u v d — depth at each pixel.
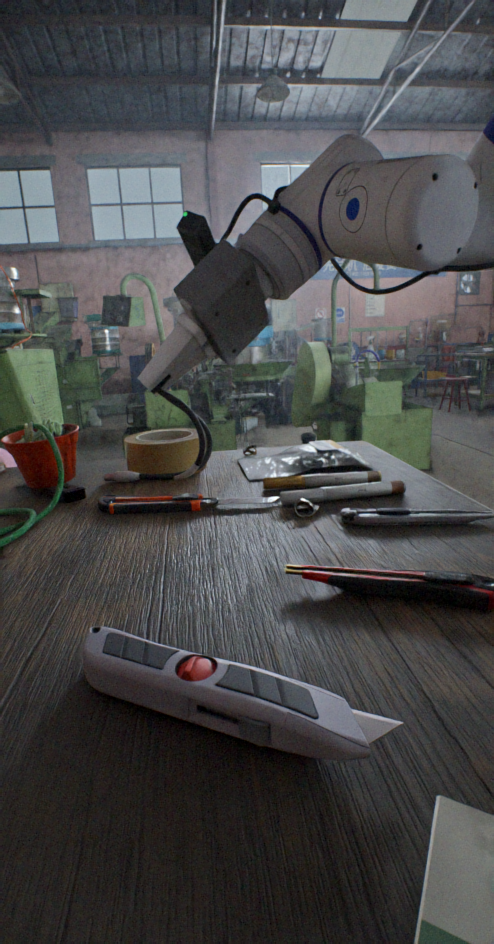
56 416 4.311
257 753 0.191
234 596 0.315
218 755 0.191
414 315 9.646
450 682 0.225
